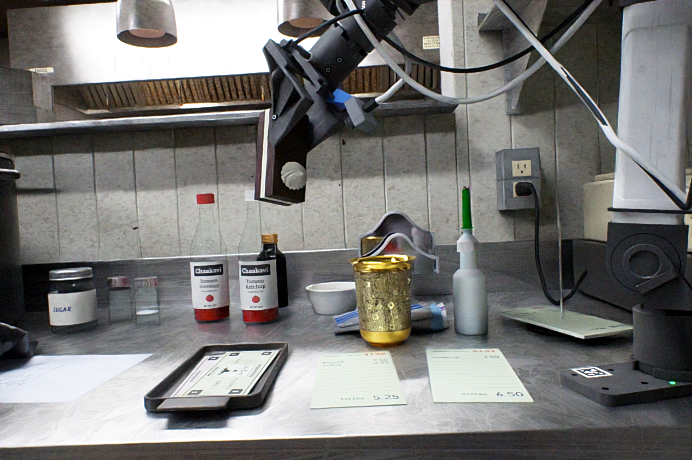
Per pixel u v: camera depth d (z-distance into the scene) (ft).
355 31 1.965
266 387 1.606
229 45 10.562
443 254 3.315
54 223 3.471
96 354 2.237
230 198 3.413
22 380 1.905
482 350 1.989
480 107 3.320
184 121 3.189
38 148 3.455
